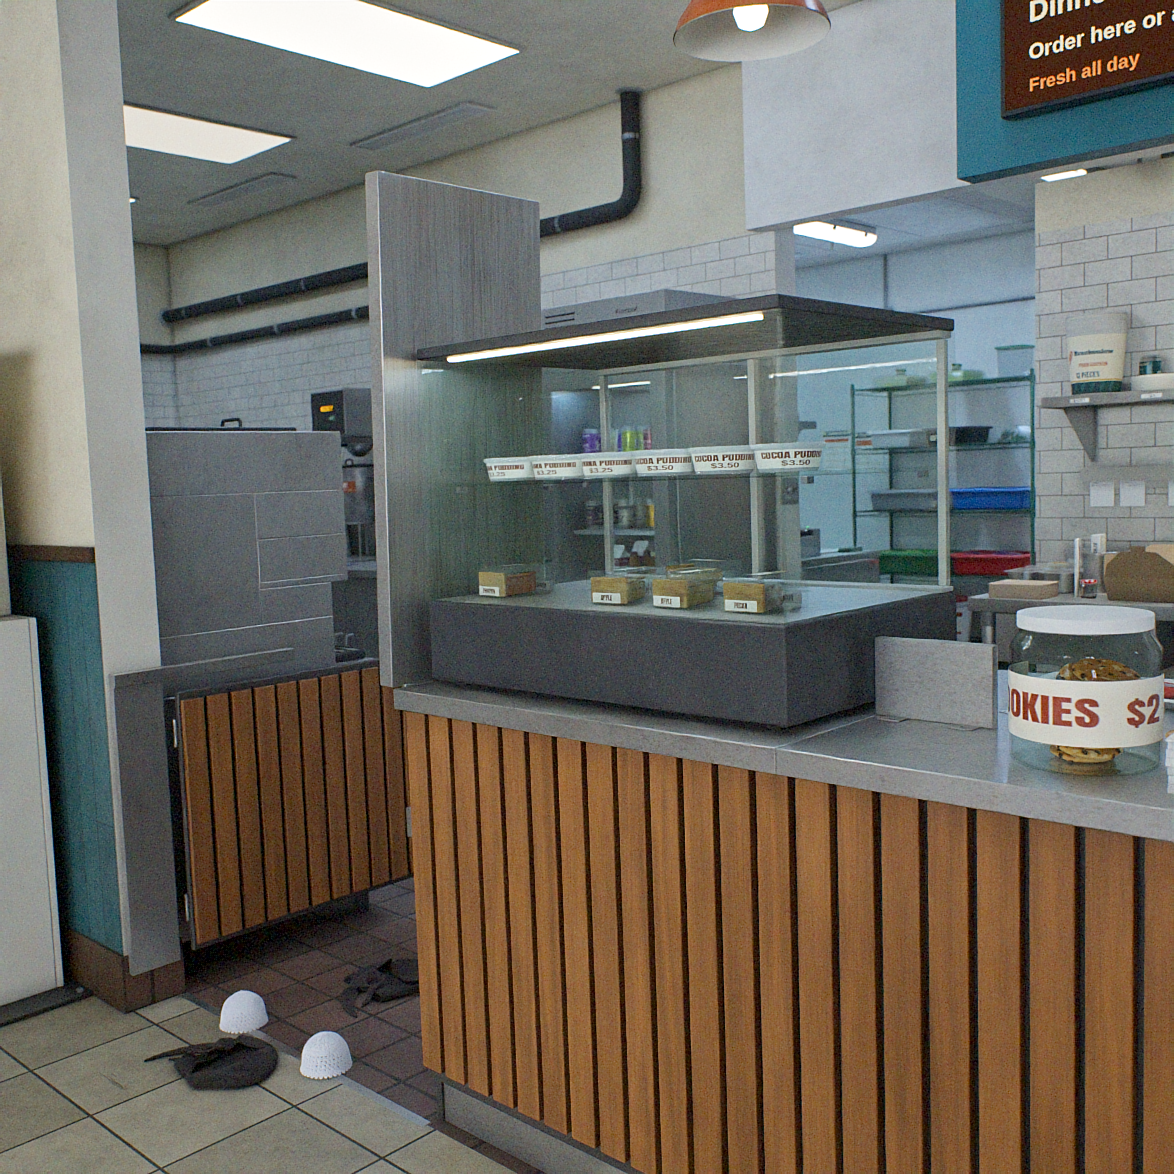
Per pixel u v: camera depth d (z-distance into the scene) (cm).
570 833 211.0
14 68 303.9
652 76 517.0
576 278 576.9
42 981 318.4
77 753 314.0
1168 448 399.4
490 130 588.5
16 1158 241.5
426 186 236.3
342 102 537.0
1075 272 415.0
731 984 189.1
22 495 323.5
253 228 762.0
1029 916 154.6
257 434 337.0
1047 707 155.7
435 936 240.4
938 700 189.0
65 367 298.9
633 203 538.9
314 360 729.4
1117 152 314.4
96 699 303.4
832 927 175.7
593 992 212.0
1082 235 412.3
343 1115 253.4
